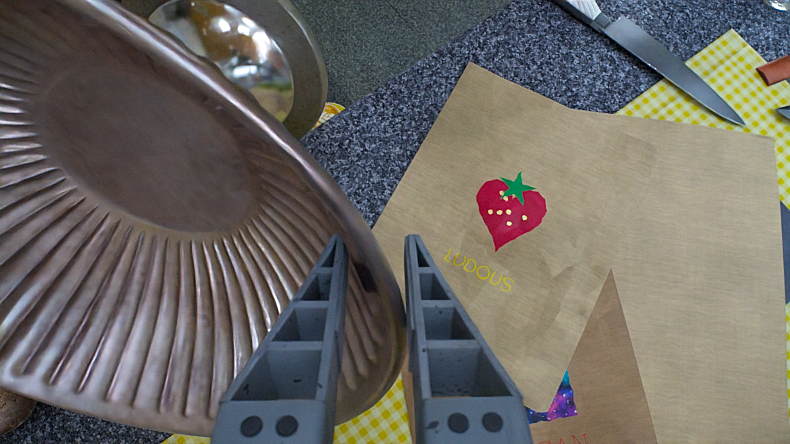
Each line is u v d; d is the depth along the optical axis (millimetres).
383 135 421
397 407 362
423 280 145
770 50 447
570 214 395
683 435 355
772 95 433
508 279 381
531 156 413
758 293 381
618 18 454
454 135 420
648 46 438
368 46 1477
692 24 453
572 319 372
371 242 118
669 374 365
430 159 414
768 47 448
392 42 1481
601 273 381
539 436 352
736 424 357
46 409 360
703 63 441
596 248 387
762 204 400
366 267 147
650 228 395
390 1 1520
